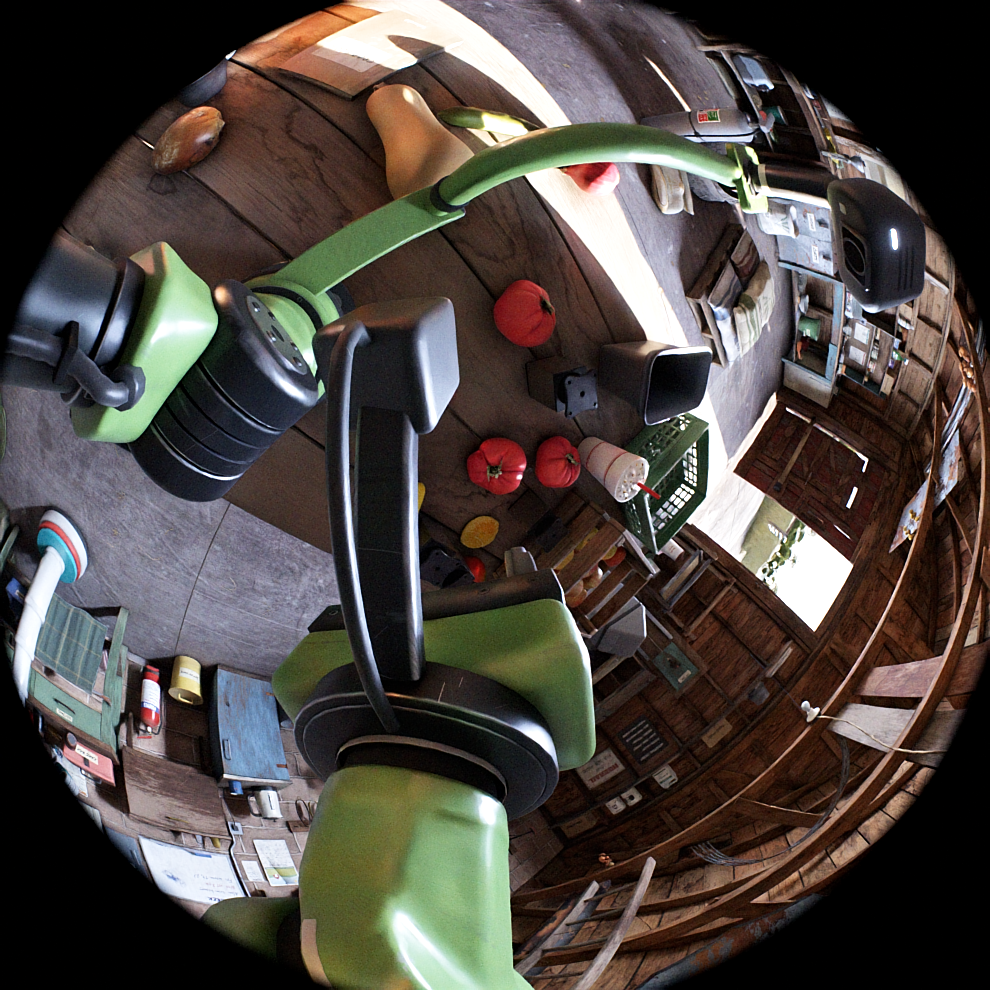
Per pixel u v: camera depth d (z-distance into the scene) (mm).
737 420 2836
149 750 554
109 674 483
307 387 109
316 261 174
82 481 485
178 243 143
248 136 98
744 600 2668
